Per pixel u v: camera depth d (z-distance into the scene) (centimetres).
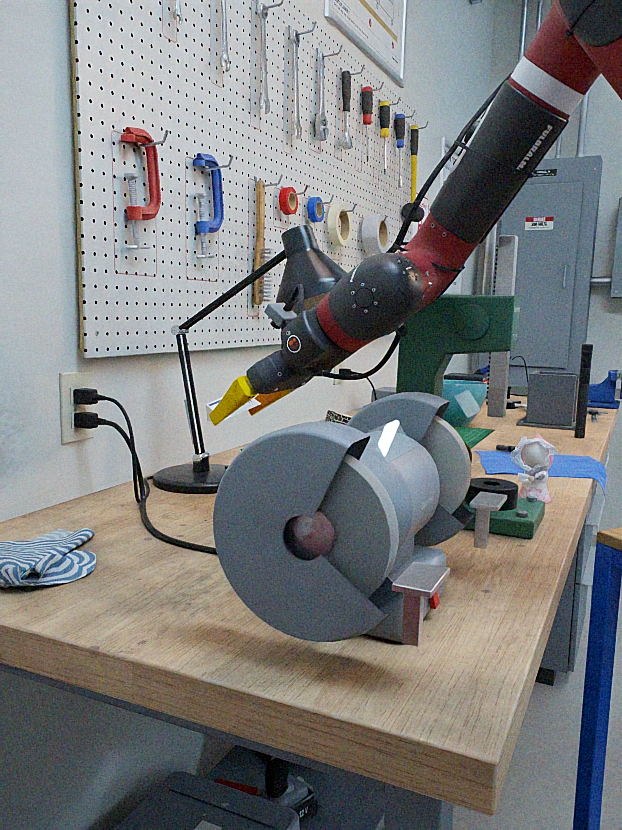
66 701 121.0
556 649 234.3
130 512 110.2
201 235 137.4
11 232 102.1
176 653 66.2
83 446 119.0
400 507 67.3
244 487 62.9
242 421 166.1
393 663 65.4
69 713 121.9
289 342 93.1
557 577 87.9
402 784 55.1
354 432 61.5
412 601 59.7
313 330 91.3
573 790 186.4
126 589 80.6
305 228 113.6
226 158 145.9
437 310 106.8
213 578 84.5
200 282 141.3
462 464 84.6
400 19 236.0
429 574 60.0
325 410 209.6
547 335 351.2
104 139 113.8
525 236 349.6
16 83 100.8
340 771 63.8
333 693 60.1
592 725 102.9
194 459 128.1
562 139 351.0
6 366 103.3
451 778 53.4
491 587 84.1
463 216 93.3
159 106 125.4
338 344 93.0
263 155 159.2
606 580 99.3
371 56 215.0
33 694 114.0
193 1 131.7
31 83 103.2
